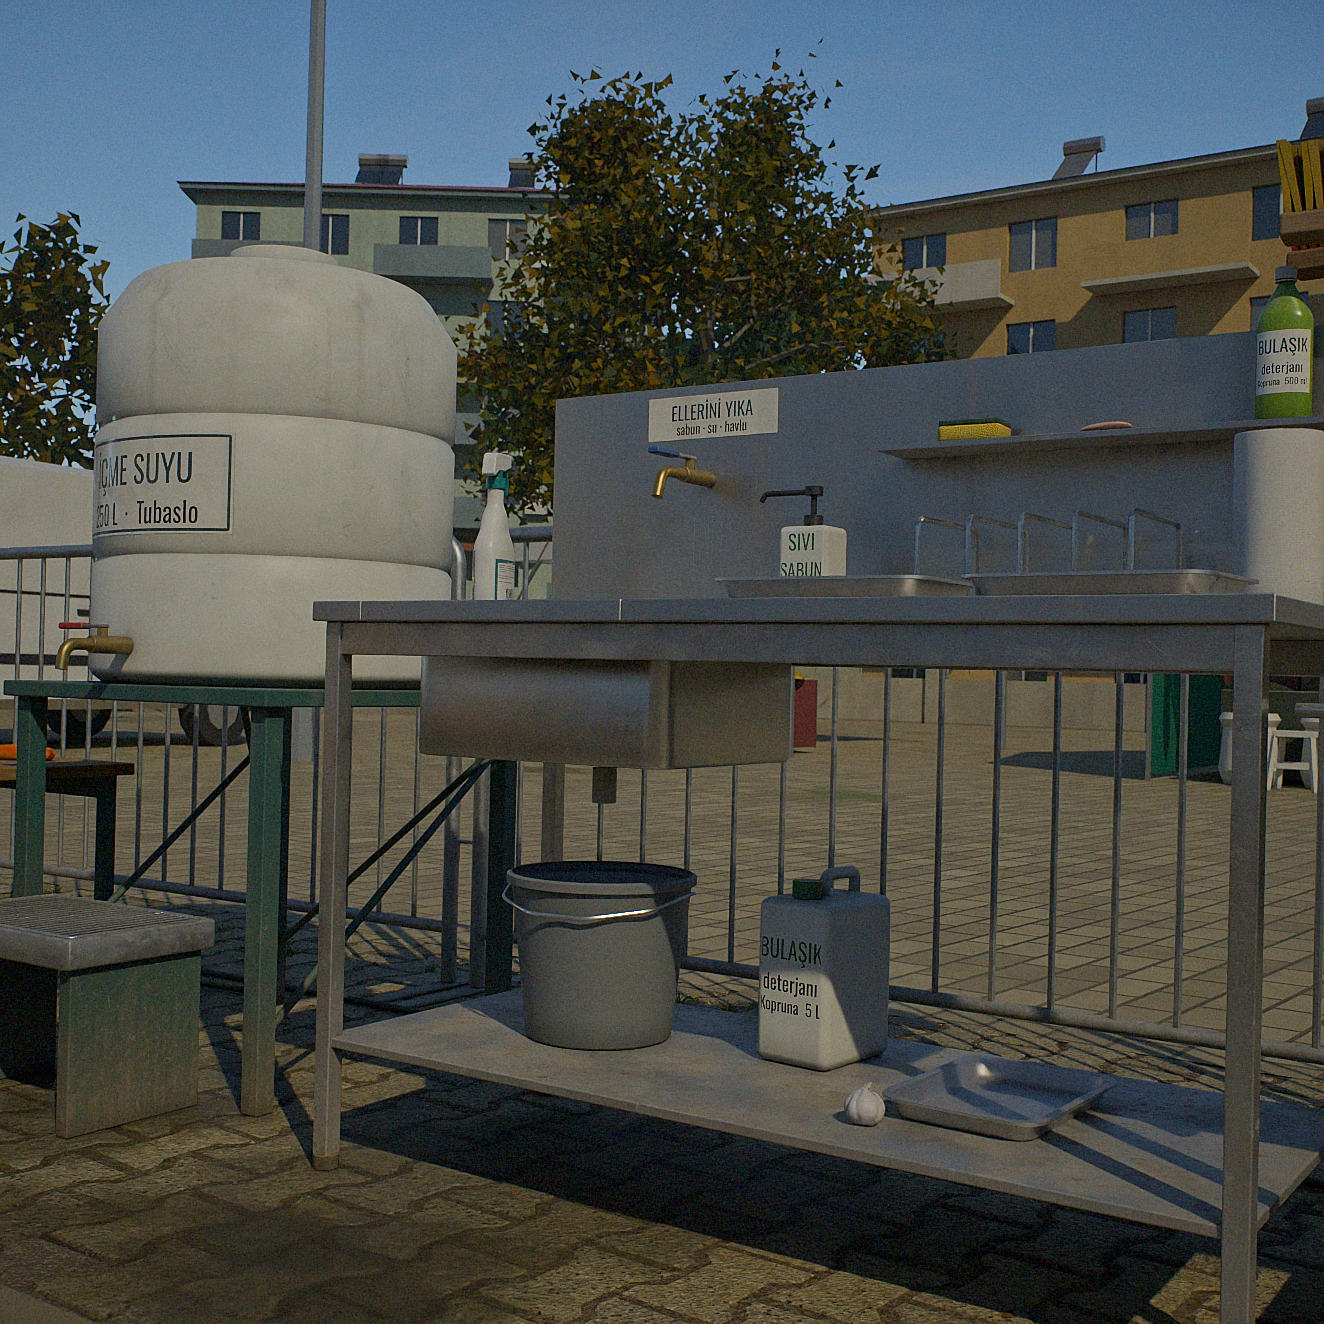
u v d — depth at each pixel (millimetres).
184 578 2792
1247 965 1634
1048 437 2259
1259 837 1632
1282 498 1979
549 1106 2773
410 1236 2116
